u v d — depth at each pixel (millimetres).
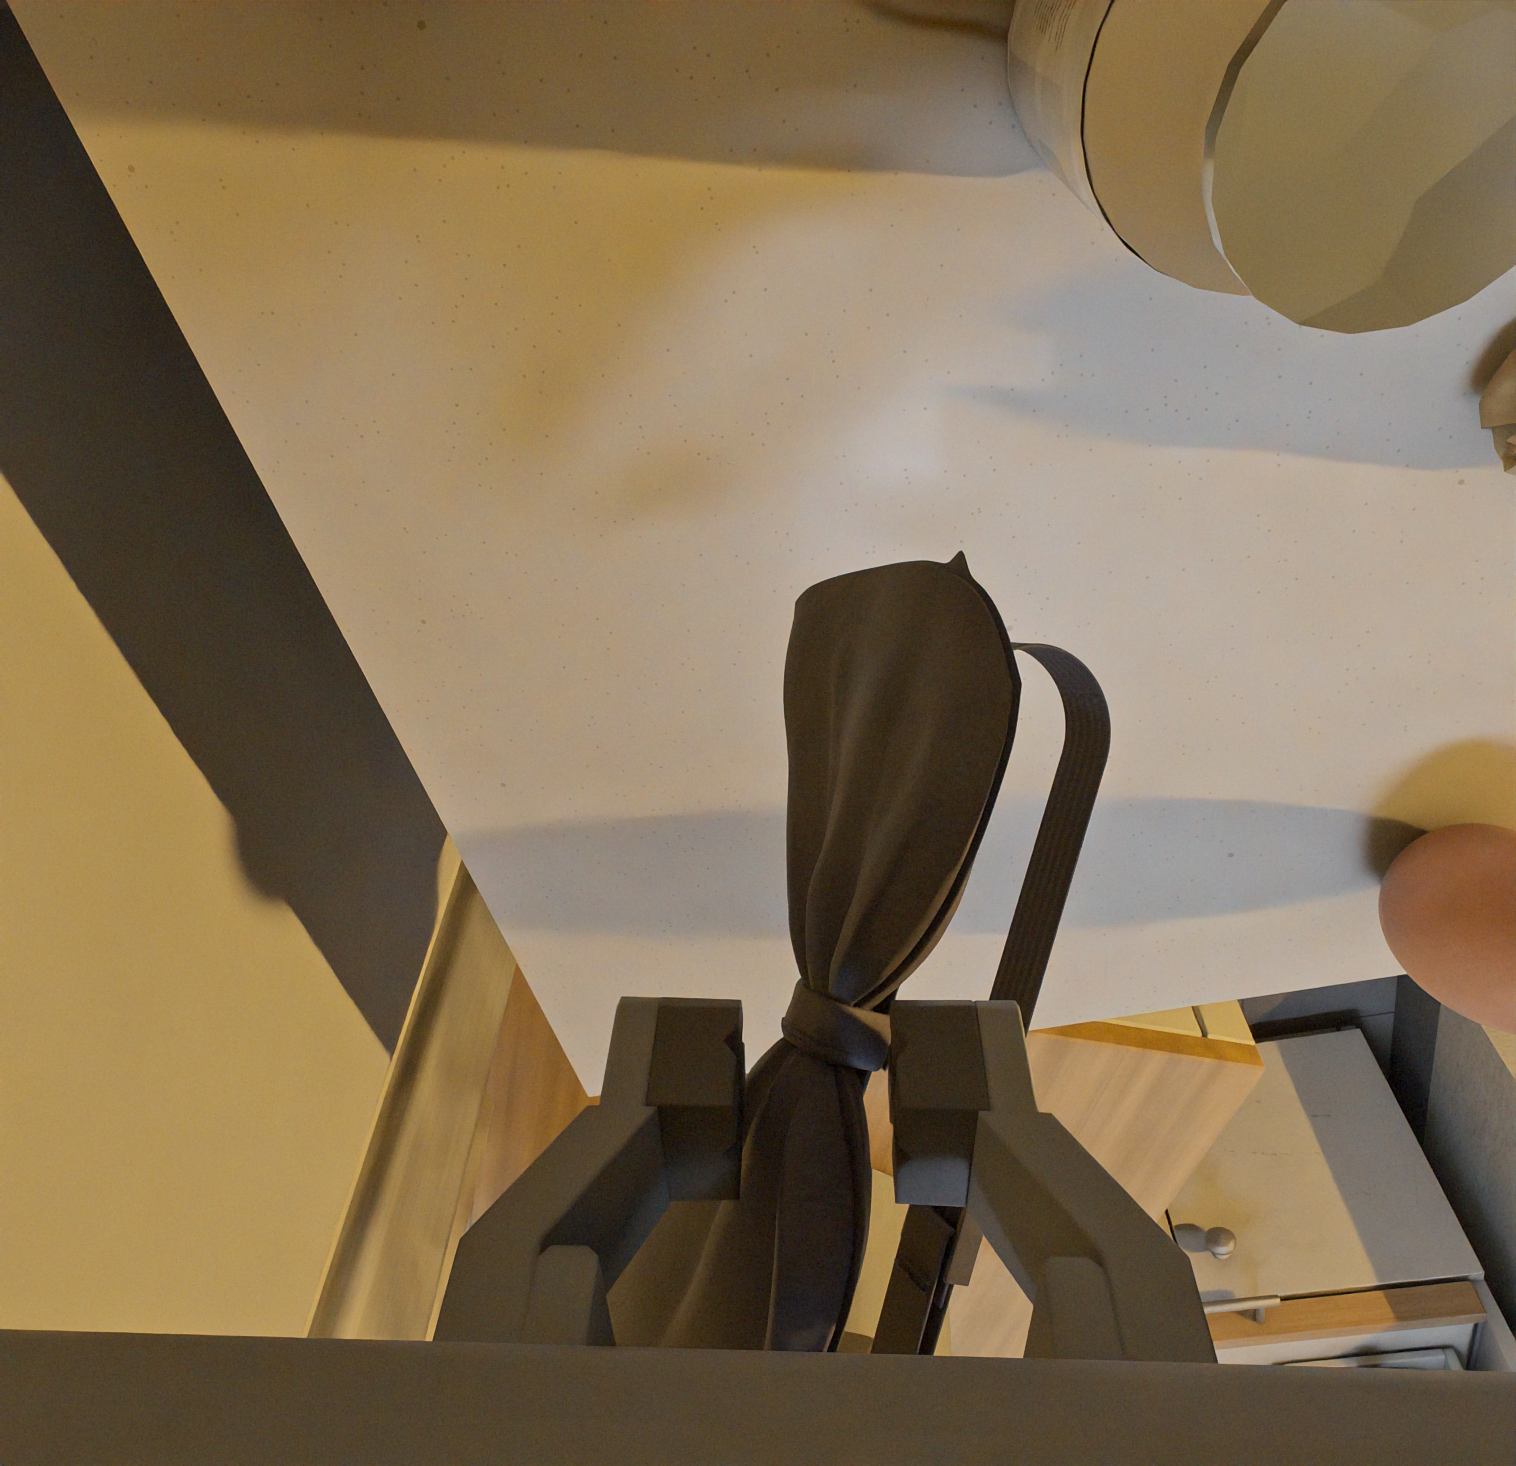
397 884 400
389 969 384
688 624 263
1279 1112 1492
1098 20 141
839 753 156
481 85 201
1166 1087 583
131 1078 262
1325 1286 1313
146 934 275
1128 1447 88
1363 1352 1307
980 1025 133
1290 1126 1473
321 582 259
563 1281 109
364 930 373
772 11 194
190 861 296
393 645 268
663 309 223
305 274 220
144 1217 257
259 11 196
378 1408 92
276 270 220
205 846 303
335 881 362
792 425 236
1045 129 170
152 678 295
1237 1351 1311
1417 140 113
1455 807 289
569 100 203
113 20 197
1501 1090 1301
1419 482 240
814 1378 94
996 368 228
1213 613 259
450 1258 446
